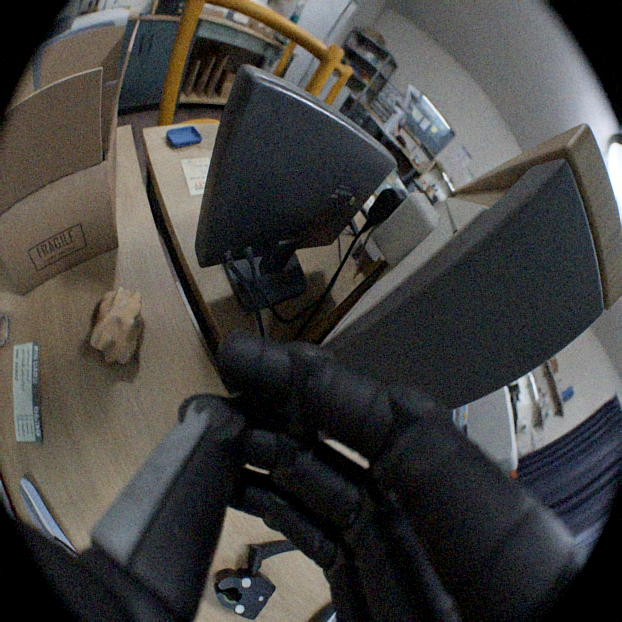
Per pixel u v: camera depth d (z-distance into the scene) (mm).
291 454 57
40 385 73
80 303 135
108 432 120
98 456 103
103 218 141
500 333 58
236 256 214
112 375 143
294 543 52
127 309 155
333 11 1779
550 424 1074
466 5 520
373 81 2397
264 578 131
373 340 100
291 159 148
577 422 667
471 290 63
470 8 512
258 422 62
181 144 285
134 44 560
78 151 72
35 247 70
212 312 231
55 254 102
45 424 66
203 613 87
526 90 660
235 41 1121
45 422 67
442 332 76
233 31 1023
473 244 59
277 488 64
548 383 1403
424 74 1983
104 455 109
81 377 117
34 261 75
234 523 159
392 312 90
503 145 1658
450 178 2294
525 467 1079
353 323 149
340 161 180
